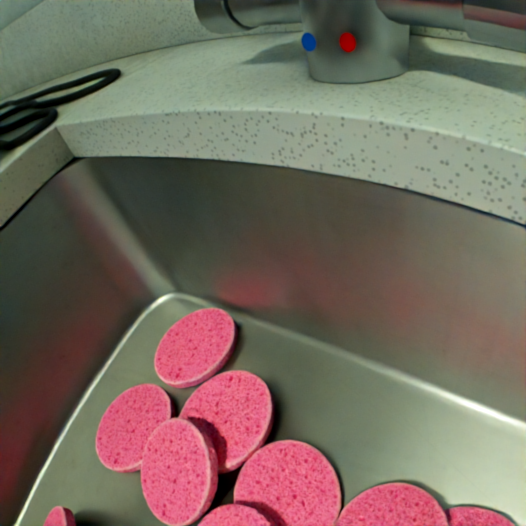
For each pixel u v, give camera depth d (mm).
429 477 256
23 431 220
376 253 181
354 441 265
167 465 229
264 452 246
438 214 145
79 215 200
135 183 187
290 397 276
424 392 280
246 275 246
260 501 233
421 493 237
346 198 154
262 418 249
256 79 135
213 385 258
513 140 107
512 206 125
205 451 220
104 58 206
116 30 177
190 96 132
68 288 221
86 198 195
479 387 257
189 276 280
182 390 278
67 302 225
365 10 96
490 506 249
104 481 247
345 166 135
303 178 150
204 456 220
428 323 217
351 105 116
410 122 110
